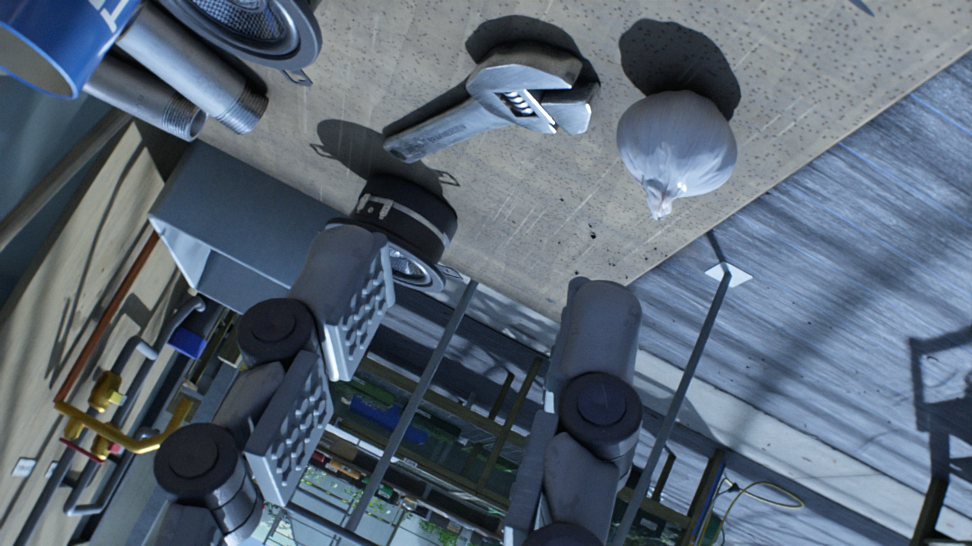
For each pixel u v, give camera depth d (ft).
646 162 1.157
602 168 1.518
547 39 1.240
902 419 9.904
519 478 0.408
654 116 1.146
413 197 1.964
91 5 1.333
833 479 13.618
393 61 1.507
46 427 5.306
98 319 5.335
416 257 1.914
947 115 5.058
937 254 6.474
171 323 6.560
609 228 1.730
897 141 5.521
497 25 1.264
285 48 1.256
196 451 0.415
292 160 2.228
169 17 1.728
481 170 1.758
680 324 10.443
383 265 0.521
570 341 0.459
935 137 5.295
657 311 10.401
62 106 14.282
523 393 14.756
